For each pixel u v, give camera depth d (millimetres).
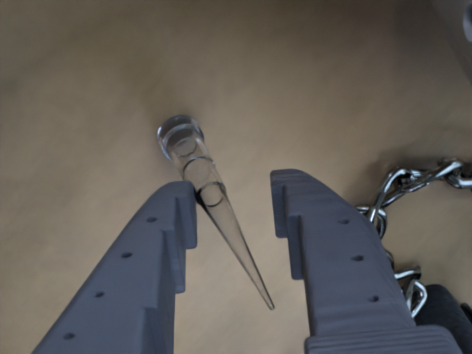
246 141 207
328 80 203
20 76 181
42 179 197
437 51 207
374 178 225
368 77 206
